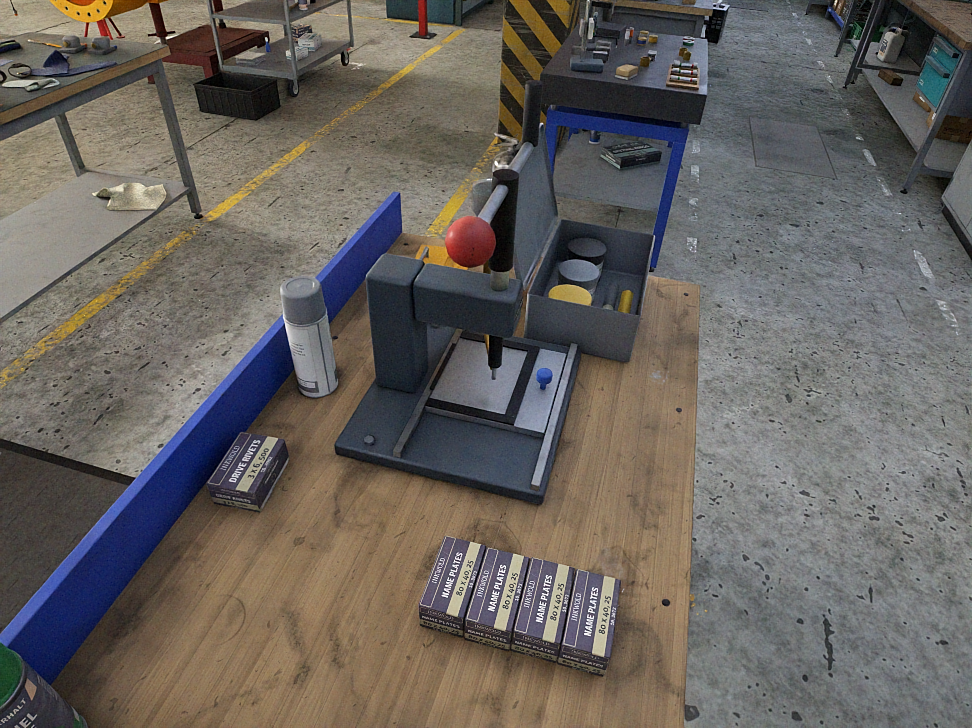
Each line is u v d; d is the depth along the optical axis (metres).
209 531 0.835
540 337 1.153
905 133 4.237
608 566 0.820
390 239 1.400
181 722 0.654
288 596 0.770
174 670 0.695
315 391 1.027
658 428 1.015
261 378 0.986
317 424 0.992
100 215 2.897
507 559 0.767
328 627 0.742
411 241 1.434
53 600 0.656
